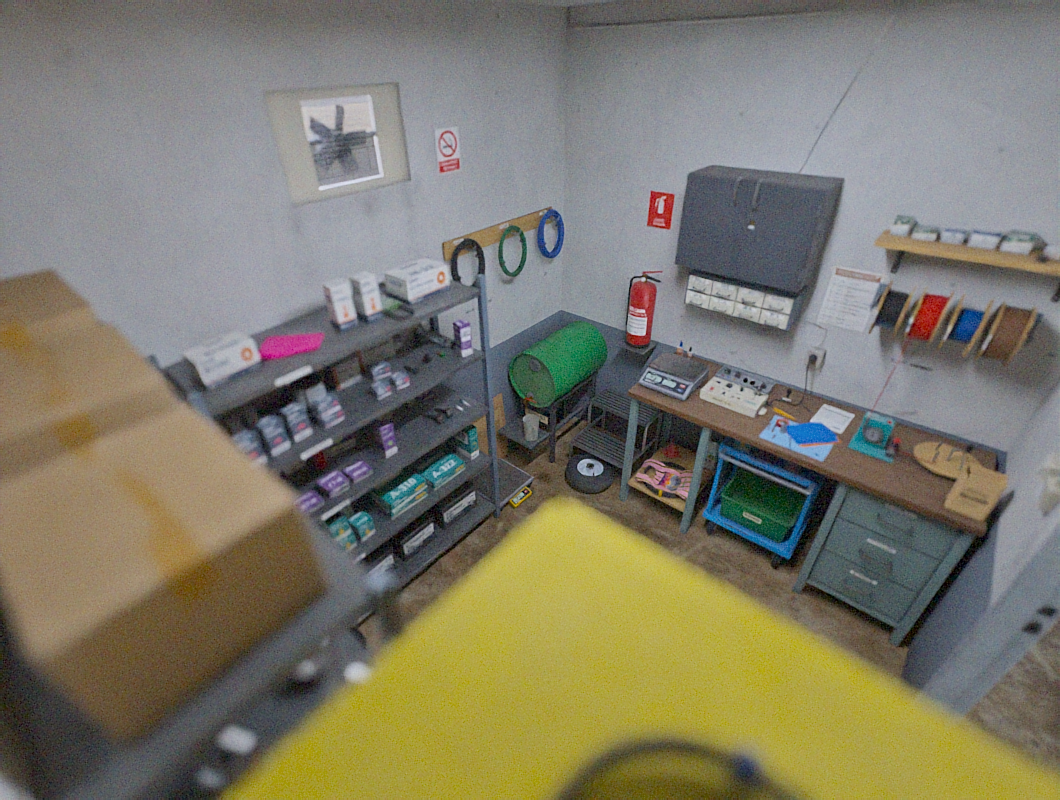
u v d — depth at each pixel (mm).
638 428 3767
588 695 605
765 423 2604
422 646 660
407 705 599
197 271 1846
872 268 2377
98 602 588
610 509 3309
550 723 580
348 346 1964
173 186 1703
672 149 2736
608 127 2915
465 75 2424
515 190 2958
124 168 1592
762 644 652
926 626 2352
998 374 2245
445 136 2452
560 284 3640
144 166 1627
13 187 1427
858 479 2252
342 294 2007
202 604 664
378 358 2490
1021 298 2090
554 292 3618
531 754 554
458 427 2641
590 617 689
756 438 2506
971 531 2031
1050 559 1492
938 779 529
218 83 1700
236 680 725
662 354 3027
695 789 525
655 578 738
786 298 2492
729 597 709
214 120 1727
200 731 671
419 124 2329
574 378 3377
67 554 646
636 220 3054
